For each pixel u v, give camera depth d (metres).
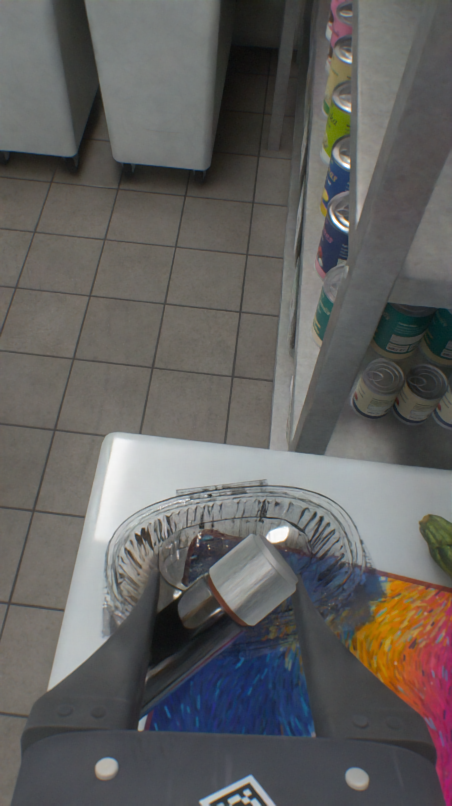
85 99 1.868
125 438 0.579
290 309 1.440
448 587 0.518
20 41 1.548
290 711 0.472
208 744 0.172
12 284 1.744
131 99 1.654
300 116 1.862
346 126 1.048
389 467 0.572
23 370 1.613
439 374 0.846
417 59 0.350
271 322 1.703
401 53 0.632
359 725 0.189
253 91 2.162
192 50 1.517
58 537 1.409
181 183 1.945
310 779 0.163
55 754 0.170
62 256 1.795
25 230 1.840
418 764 0.172
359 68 0.620
